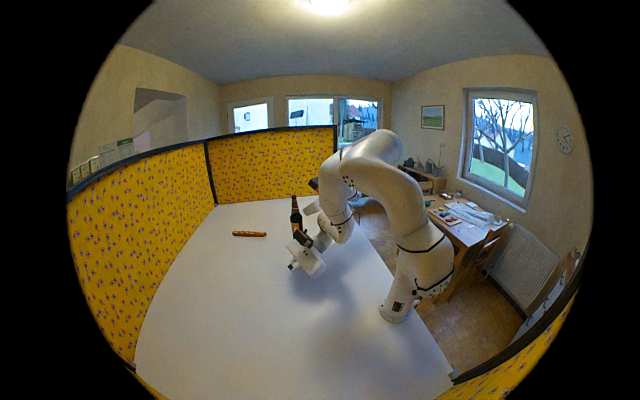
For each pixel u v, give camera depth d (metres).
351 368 0.306
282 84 2.551
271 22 0.841
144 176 0.457
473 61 0.931
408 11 0.605
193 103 1.518
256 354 0.327
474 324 0.779
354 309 0.520
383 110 3.086
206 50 0.936
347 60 1.918
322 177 0.386
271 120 2.763
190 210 0.920
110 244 0.182
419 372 0.245
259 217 1.171
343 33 1.160
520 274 0.676
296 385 0.247
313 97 2.850
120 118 0.368
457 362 0.525
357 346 0.379
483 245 0.836
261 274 0.672
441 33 0.753
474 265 0.997
